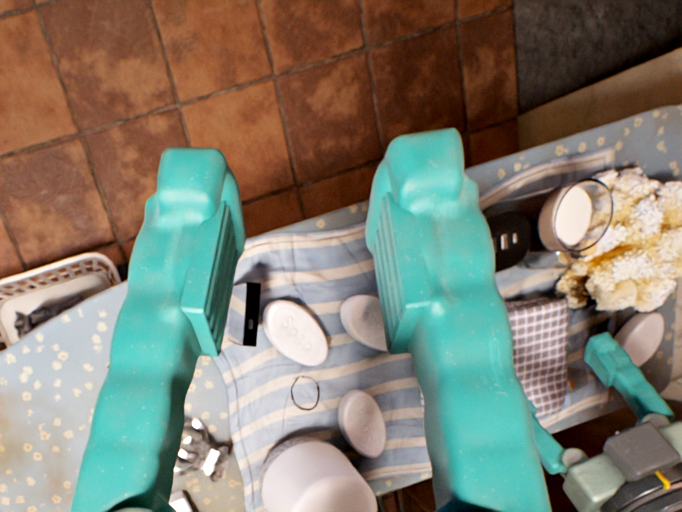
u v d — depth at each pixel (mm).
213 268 117
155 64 1222
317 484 545
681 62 1003
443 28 1312
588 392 745
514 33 1343
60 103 1214
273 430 673
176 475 631
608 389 750
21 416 607
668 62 1024
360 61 1300
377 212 122
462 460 99
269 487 613
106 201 1305
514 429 99
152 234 122
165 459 114
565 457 430
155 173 1302
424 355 112
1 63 1168
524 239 513
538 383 650
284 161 1347
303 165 1360
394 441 713
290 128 1323
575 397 744
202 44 1226
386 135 1372
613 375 442
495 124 1418
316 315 631
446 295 107
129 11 1178
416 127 1379
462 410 101
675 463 375
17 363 586
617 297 631
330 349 650
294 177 1368
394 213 113
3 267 1311
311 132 1336
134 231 1339
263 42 1247
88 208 1301
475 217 112
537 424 452
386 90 1335
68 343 589
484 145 1428
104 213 1311
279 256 598
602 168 633
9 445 617
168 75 1236
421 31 1305
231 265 131
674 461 371
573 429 1253
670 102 1045
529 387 648
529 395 649
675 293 716
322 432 688
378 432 674
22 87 1190
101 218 1314
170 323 115
